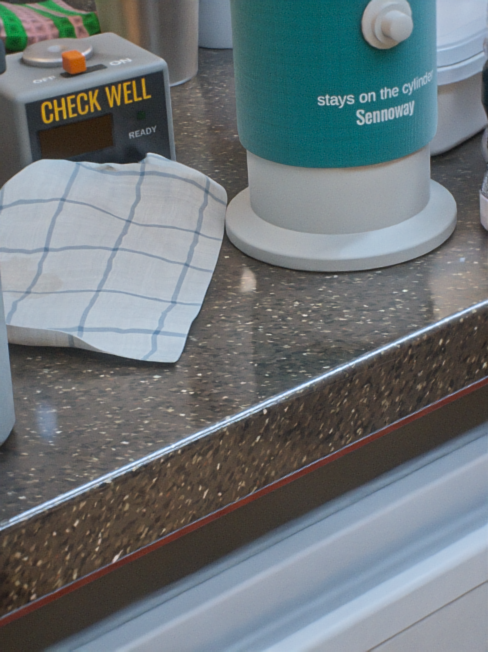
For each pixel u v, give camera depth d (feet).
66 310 2.353
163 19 3.210
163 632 2.254
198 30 3.488
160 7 3.195
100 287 2.419
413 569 2.400
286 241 2.506
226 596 2.314
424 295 2.388
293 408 2.166
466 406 2.759
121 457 2.038
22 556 1.951
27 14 3.408
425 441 2.667
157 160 2.725
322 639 2.282
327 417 2.216
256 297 2.416
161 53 3.246
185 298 2.410
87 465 2.026
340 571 2.447
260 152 2.478
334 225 2.482
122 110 2.710
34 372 2.250
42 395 2.191
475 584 2.471
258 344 2.284
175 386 2.191
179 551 2.433
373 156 2.423
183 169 2.732
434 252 2.517
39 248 2.526
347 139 2.403
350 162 2.421
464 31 2.775
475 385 2.567
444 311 2.339
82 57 2.659
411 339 2.279
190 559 2.414
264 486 2.184
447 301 2.366
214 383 2.192
